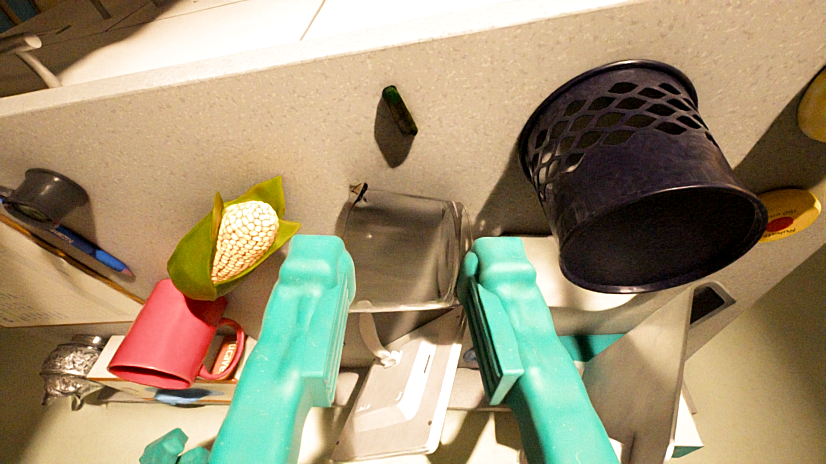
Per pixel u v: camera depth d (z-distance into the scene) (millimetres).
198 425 617
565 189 172
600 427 68
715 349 536
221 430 65
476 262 97
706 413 489
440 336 385
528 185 252
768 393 489
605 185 153
